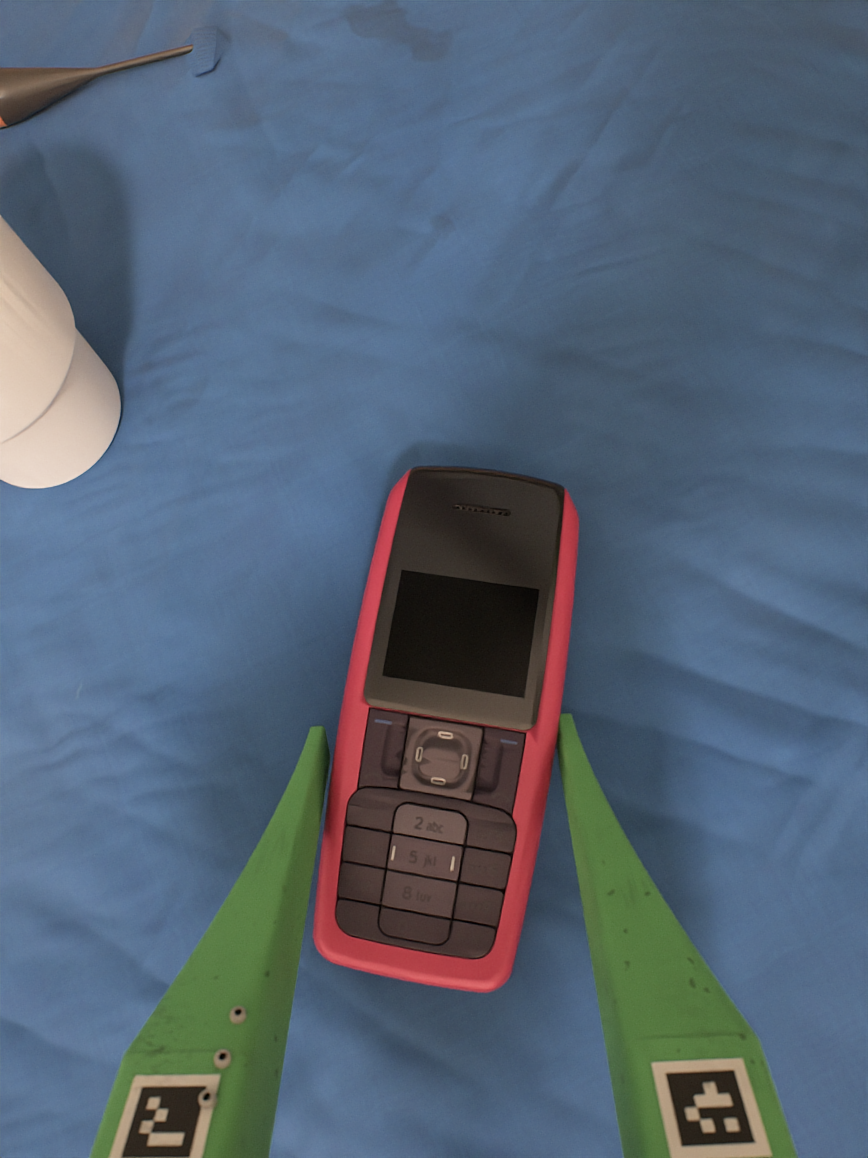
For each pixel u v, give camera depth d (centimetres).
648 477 23.0
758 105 25.8
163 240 26.2
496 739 19.3
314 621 22.8
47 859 21.7
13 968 21.1
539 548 20.5
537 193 25.5
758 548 22.3
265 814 21.6
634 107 26.1
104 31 28.7
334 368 24.6
